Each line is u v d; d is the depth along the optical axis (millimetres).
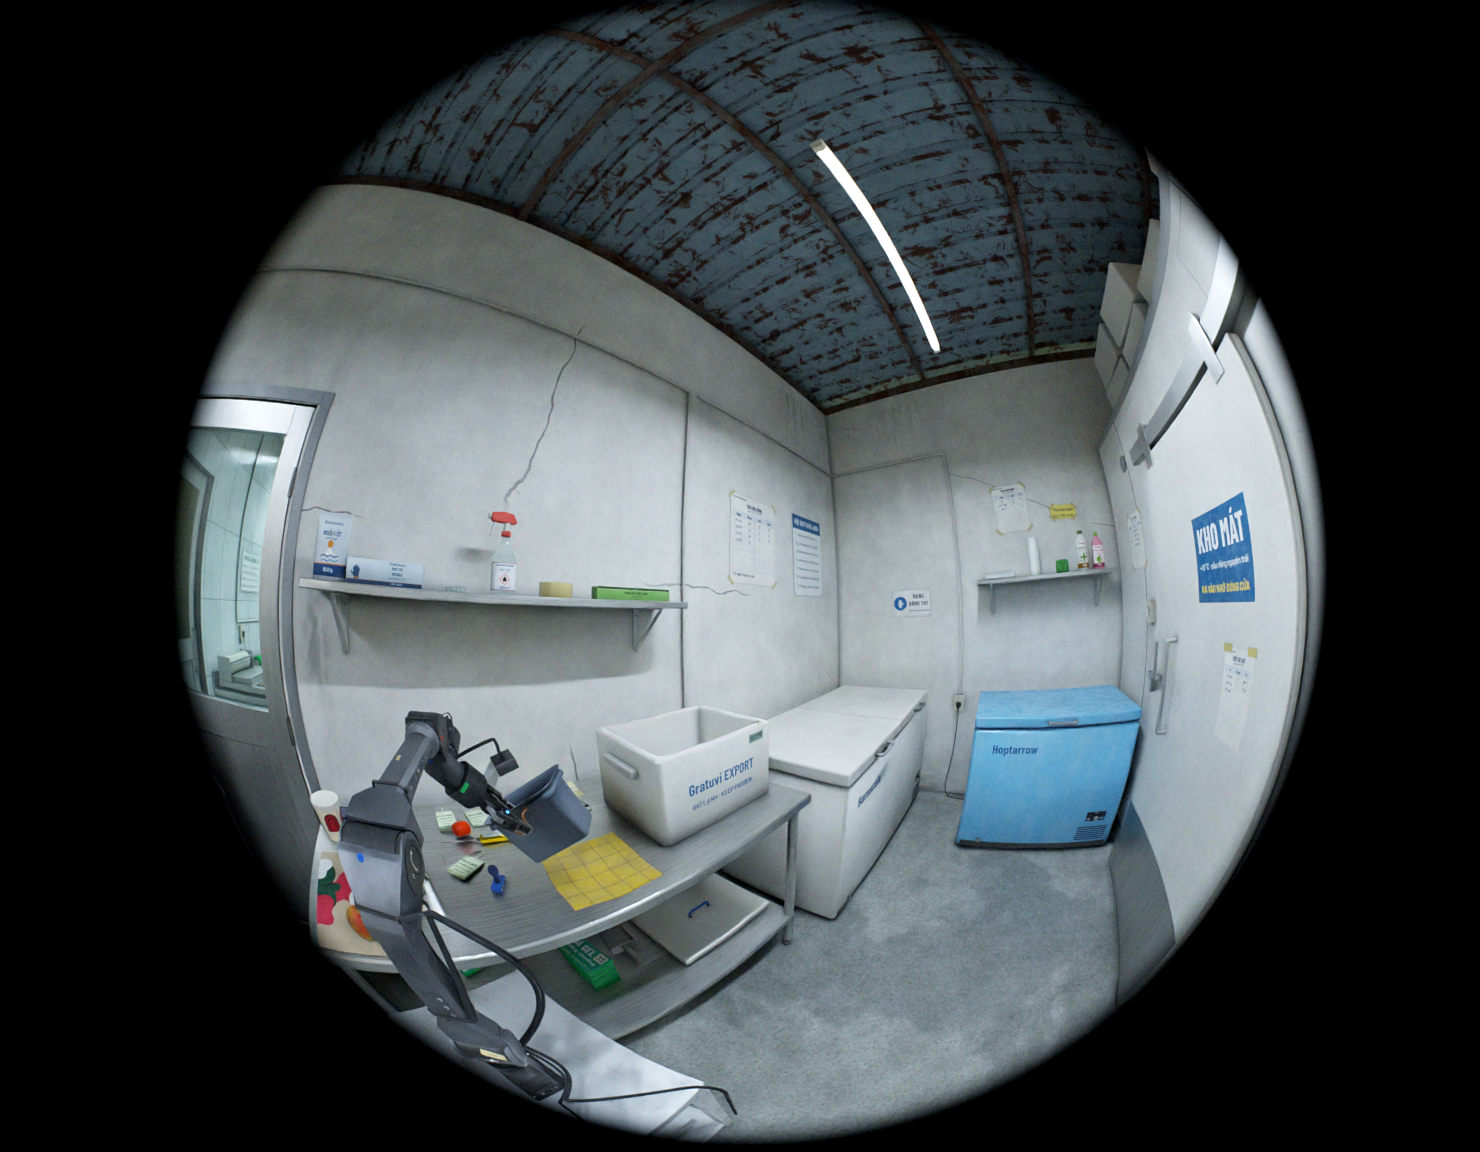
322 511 429
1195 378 310
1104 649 1494
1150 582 1011
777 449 2343
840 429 2968
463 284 753
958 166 648
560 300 1116
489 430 942
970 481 2234
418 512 754
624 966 594
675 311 1666
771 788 1078
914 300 1110
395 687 640
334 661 482
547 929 342
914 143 600
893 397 2651
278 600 329
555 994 370
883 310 1842
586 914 419
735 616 1863
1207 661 408
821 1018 461
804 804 988
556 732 1052
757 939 798
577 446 1224
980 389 2163
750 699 1896
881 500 2692
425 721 333
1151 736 724
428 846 427
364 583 512
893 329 2005
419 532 757
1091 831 874
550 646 1090
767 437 2261
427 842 439
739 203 1097
